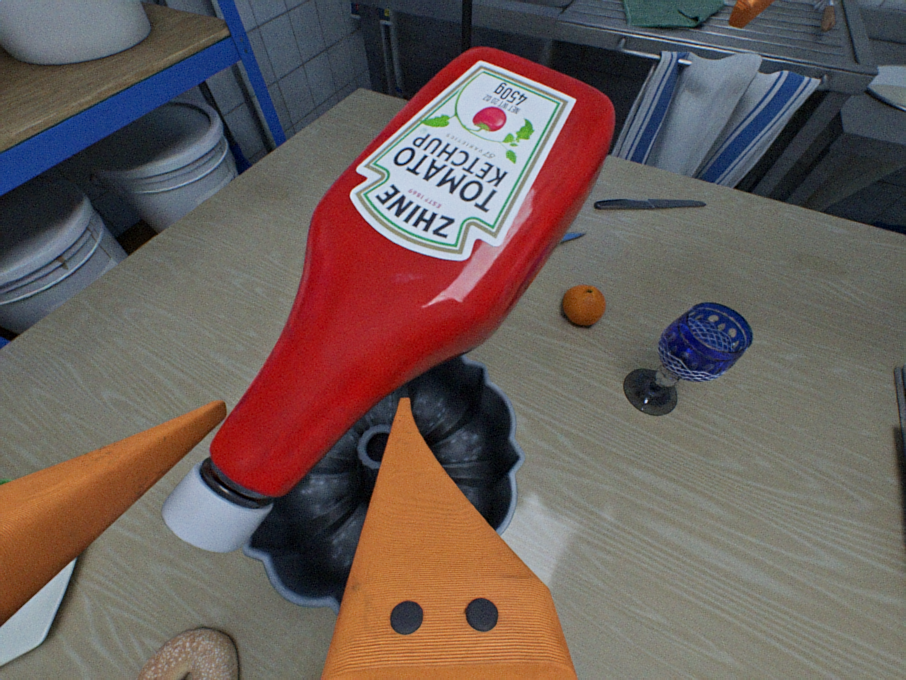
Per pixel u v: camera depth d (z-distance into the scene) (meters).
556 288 0.566
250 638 0.341
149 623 0.346
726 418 0.457
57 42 0.578
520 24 0.869
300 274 0.578
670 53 0.753
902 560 0.378
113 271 0.578
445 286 0.117
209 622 0.347
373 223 0.125
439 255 0.119
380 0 0.952
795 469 0.425
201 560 0.373
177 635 0.332
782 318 0.539
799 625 0.349
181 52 0.636
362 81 1.690
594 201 0.677
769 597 0.360
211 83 1.110
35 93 0.553
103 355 0.499
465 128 0.134
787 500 0.407
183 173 0.771
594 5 0.882
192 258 0.594
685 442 0.441
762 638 0.343
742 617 0.352
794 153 0.849
